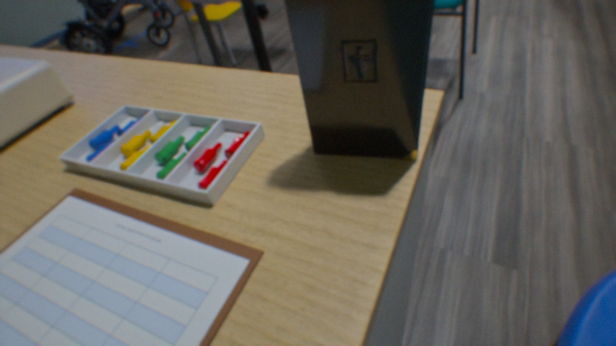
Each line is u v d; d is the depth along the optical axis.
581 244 0.984
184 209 0.290
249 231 0.262
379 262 0.227
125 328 0.216
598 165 1.182
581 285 0.902
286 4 0.218
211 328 0.209
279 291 0.223
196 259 0.247
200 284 0.231
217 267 0.239
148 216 0.286
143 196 0.309
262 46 1.187
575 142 1.276
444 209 1.143
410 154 0.287
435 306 0.919
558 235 1.015
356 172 0.292
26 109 0.411
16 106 0.401
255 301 0.220
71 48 2.415
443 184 1.222
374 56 0.230
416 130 0.267
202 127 0.373
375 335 0.248
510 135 1.354
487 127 1.409
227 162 0.312
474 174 1.235
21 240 0.287
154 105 0.431
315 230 0.254
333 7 0.212
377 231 0.245
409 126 0.266
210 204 0.287
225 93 0.426
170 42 2.673
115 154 0.351
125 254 0.260
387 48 0.224
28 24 2.788
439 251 1.034
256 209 0.278
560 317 0.854
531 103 1.479
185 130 0.373
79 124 0.424
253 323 0.210
